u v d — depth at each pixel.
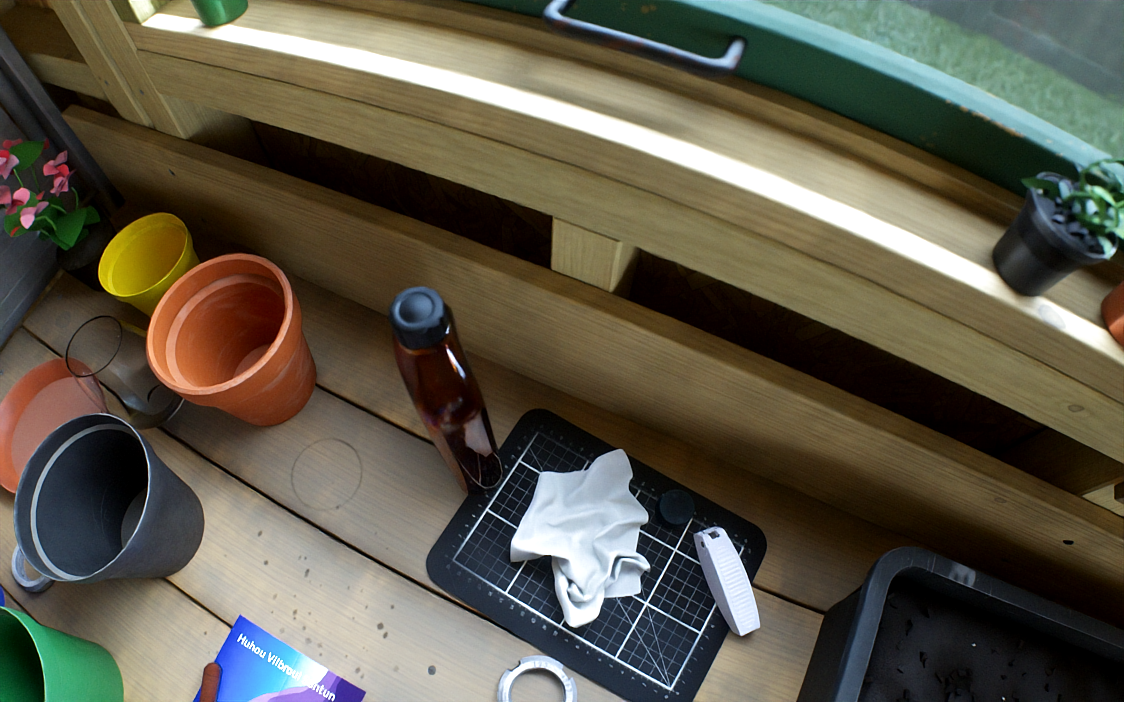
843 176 0.281
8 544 0.444
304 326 0.557
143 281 0.543
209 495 0.477
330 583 0.447
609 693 0.411
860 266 0.278
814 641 0.426
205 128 0.496
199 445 0.498
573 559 0.428
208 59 0.365
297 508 0.475
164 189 0.549
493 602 0.441
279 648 0.420
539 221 0.492
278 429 0.507
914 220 0.269
